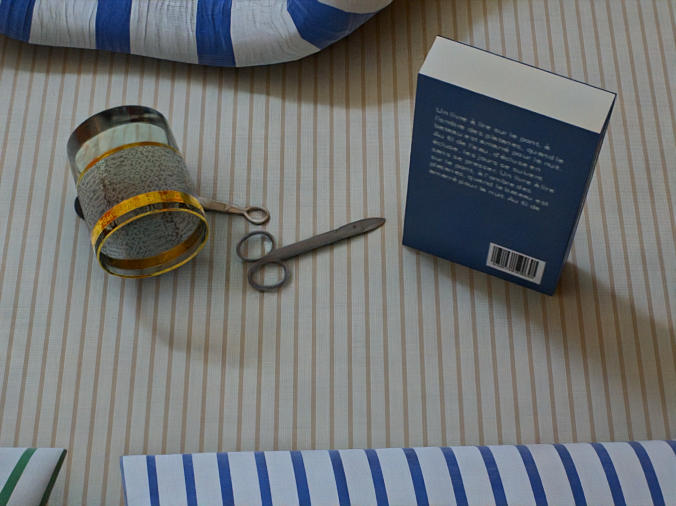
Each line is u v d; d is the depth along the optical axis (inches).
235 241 37.13
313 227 37.32
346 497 29.08
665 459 29.65
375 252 36.84
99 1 39.46
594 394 34.55
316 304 36.03
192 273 36.62
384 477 29.51
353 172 38.25
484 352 35.18
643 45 40.38
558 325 35.56
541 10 41.22
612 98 30.19
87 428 34.27
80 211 37.41
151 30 39.31
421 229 35.90
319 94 39.73
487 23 41.01
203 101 39.62
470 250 35.77
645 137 38.64
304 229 37.29
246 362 35.17
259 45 38.96
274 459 30.64
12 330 35.71
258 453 31.17
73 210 37.64
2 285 36.39
